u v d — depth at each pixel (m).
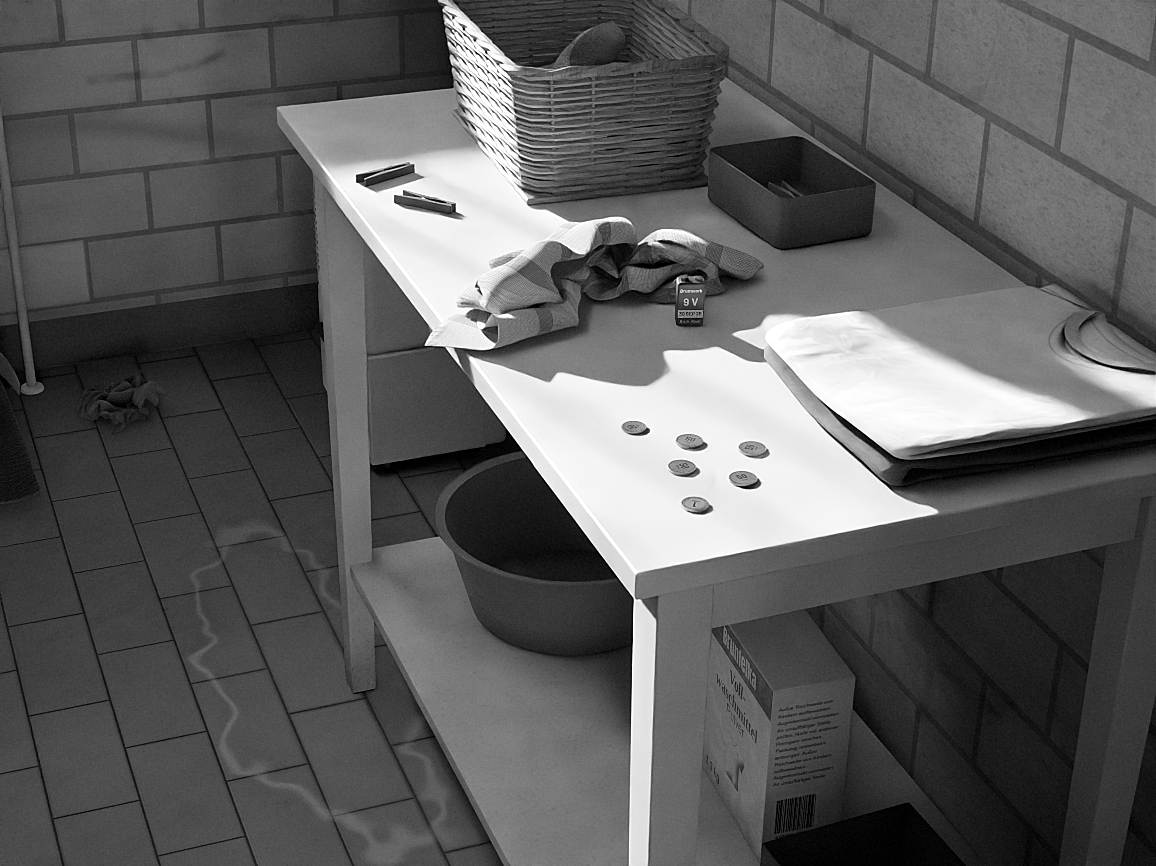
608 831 2.207
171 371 3.717
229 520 3.231
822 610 2.589
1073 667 2.041
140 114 3.570
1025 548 1.694
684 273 1.945
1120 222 1.842
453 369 3.302
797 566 1.545
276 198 3.741
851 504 1.587
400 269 2.004
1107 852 1.909
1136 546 1.738
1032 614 2.100
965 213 2.098
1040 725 2.120
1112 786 1.866
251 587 3.051
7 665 2.855
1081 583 2.001
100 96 3.528
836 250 2.060
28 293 3.643
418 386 3.291
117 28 3.484
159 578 3.070
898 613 2.390
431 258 2.025
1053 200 1.940
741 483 1.611
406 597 2.629
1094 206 1.877
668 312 1.915
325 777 2.636
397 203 2.160
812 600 1.630
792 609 1.627
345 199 2.179
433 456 3.436
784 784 2.114
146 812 2.565
